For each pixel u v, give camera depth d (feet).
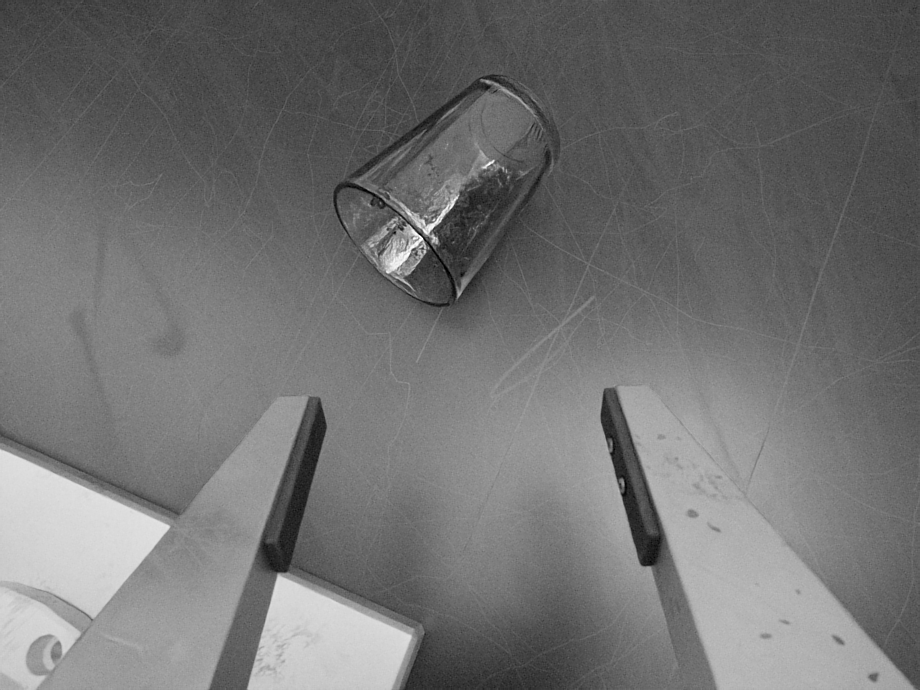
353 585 0.535
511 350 0.597
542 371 0.587
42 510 0.531
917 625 0.484
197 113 0.743
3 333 0.659
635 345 0.587
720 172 0.645
